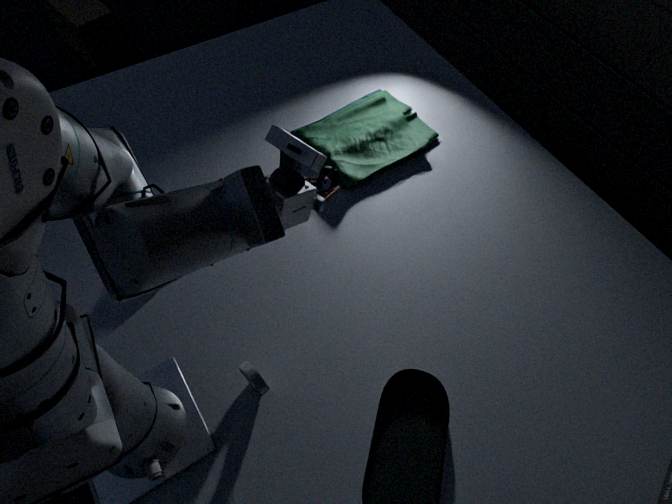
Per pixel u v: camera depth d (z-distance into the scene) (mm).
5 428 359
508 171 1229
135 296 576
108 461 509
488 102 1363
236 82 1365
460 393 926
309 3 2875
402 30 1523
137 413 679
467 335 989
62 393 385
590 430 900
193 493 819
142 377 902
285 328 981
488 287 1050
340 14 1554
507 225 1140
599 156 1617
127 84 1342
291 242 1091
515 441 884
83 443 459
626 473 863
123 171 554
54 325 343
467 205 1167
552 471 860
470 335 990
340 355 956
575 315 1023
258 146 1240
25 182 240
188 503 811
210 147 1232
